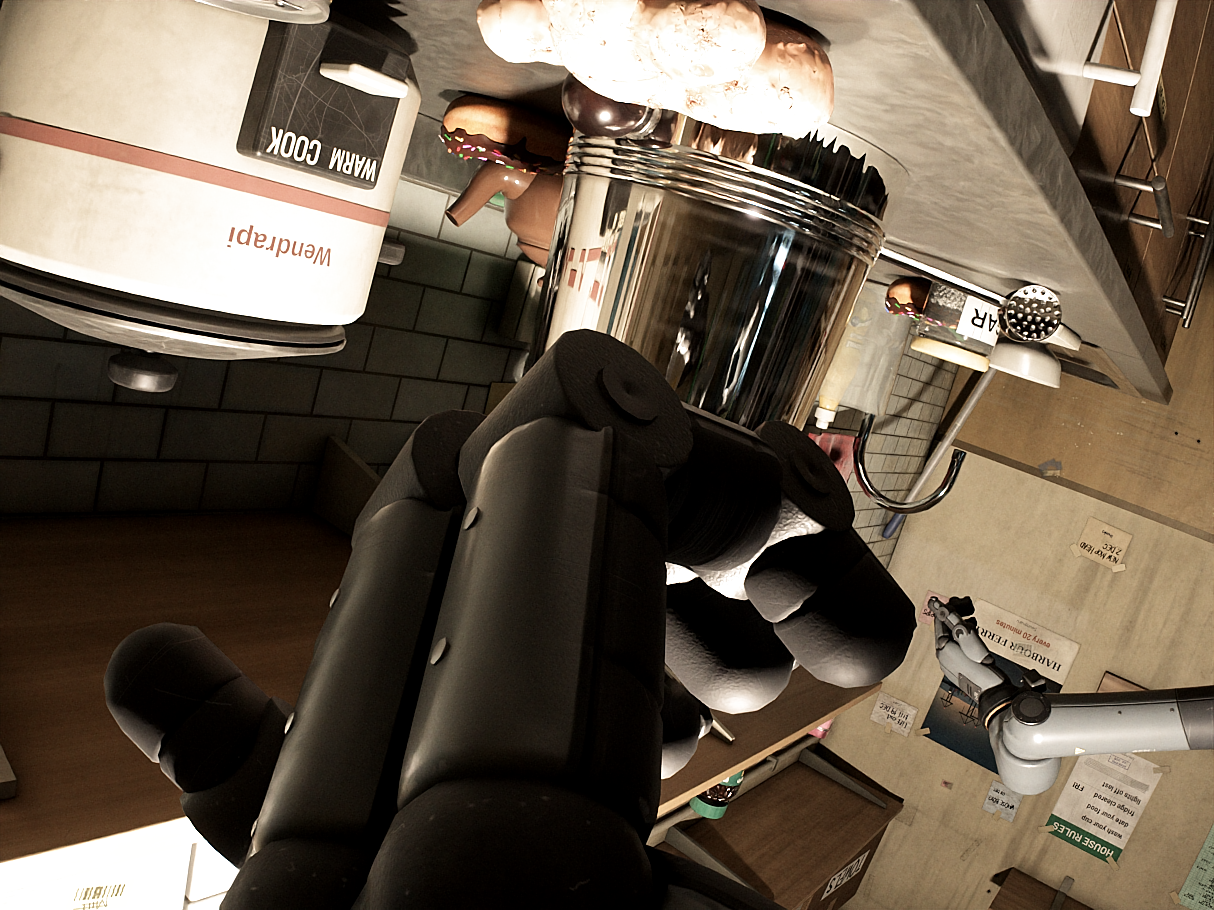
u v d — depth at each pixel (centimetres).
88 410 69.2
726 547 9.5
